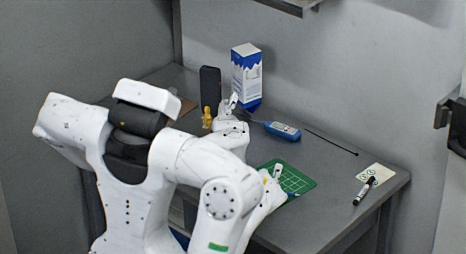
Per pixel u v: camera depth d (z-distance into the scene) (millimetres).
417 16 2127
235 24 2635
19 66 2438
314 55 2453
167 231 1802
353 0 2254
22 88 2480
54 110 1737
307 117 2596
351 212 2220
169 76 2835
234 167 1577
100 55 2678
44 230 2793
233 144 2100
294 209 2235
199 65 2858
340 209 2231
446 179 2188
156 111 1634
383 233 2476
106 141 1704
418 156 2342
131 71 2819
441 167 2299
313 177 2352
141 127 1634
